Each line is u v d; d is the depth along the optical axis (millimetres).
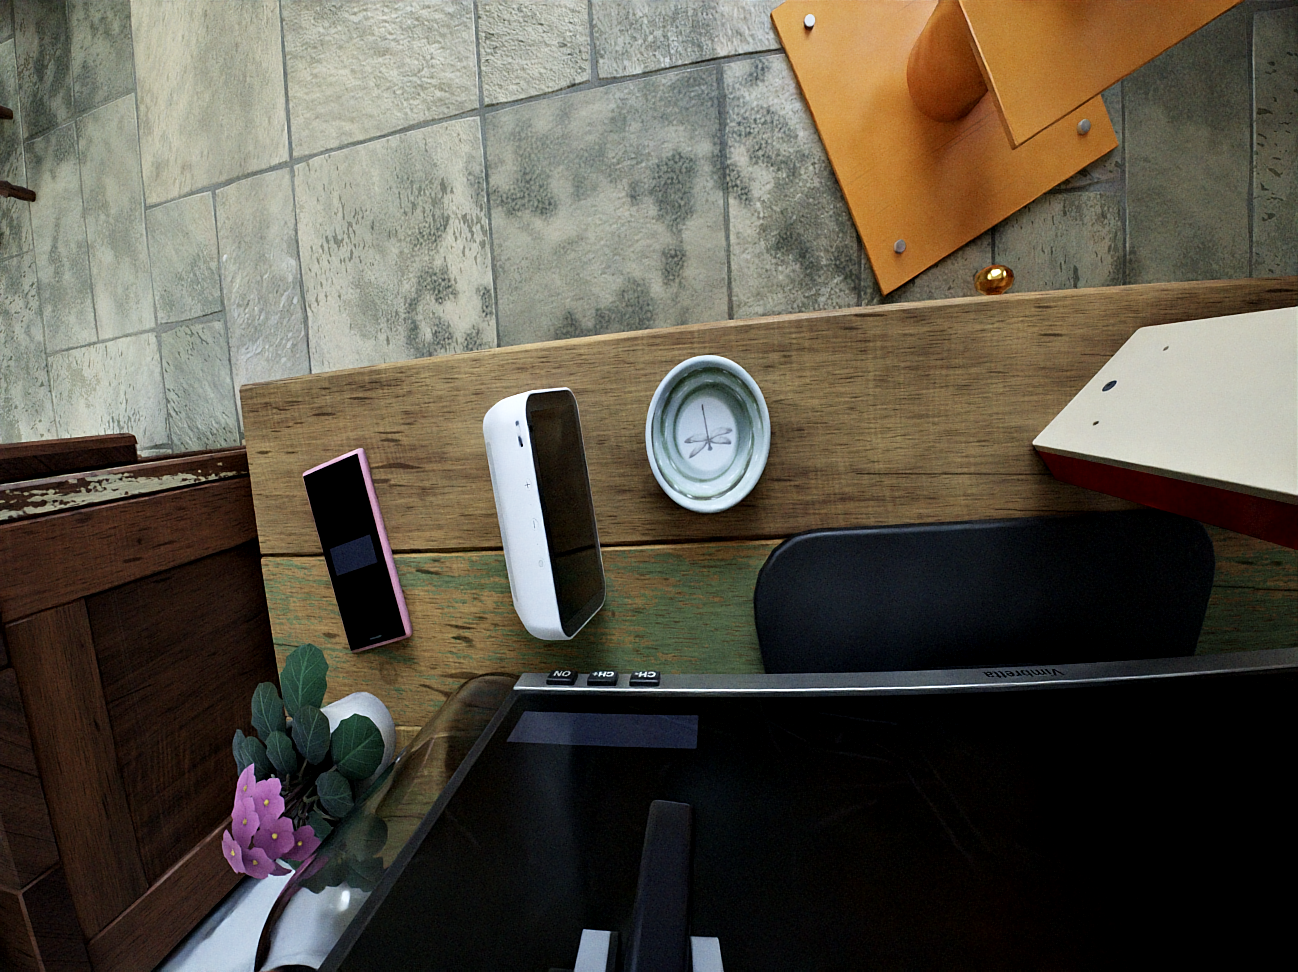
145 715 419
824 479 381
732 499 372
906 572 363
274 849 348
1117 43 446
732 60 845
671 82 864
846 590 372
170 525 448
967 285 821
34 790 322
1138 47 443
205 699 478
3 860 304
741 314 892
